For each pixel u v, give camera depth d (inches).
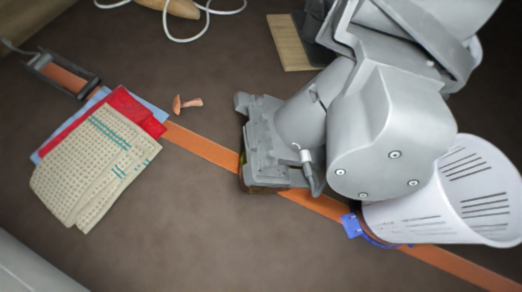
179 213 13.77
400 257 13.71
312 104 7.13
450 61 4.18
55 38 18.94
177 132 15.99
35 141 14.74
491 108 20.26
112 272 12.00
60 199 12.57
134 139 14.48
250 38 20.71
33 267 10.31
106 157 13.60
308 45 19.85
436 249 14.04
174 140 15.71
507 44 25.60
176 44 19.64
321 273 13.01
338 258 13.44
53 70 17.12
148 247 12.77
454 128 3.59
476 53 4.53
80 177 12.84
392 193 5.05
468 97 20.52
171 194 14.21
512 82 22.42
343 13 4.91
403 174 4.44
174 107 15.89
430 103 3.87
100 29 19.80
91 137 13.83
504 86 21.95
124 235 12.90
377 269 13.31
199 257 12.83
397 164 4.25
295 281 12.72
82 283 11.58
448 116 3.70
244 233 13.64
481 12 3.88
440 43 4.15
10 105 15.72
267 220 14.08
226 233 13.54
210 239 13.31
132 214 13.45
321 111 6.98
